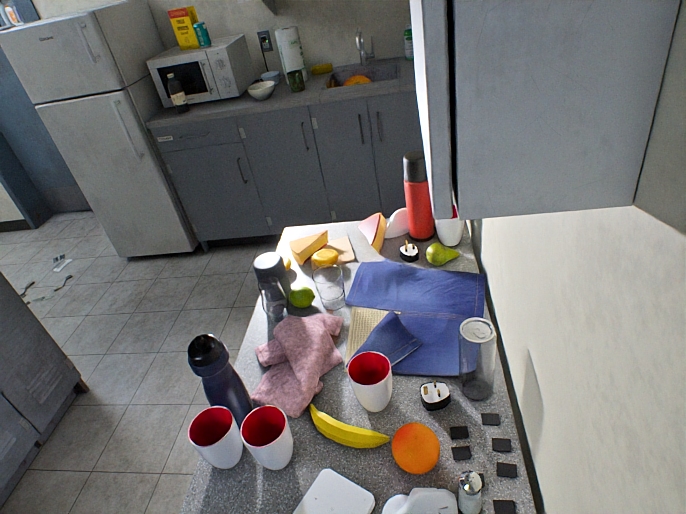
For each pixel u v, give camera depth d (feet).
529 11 0.863
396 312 3.529
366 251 4.299
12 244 11.468
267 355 3.357
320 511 2.325
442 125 1.020
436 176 1.098
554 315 1.838
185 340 7.304
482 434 2.589
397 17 8.095
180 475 5.335
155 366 6.927
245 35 8.546
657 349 1.024
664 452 1.023
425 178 3.873
